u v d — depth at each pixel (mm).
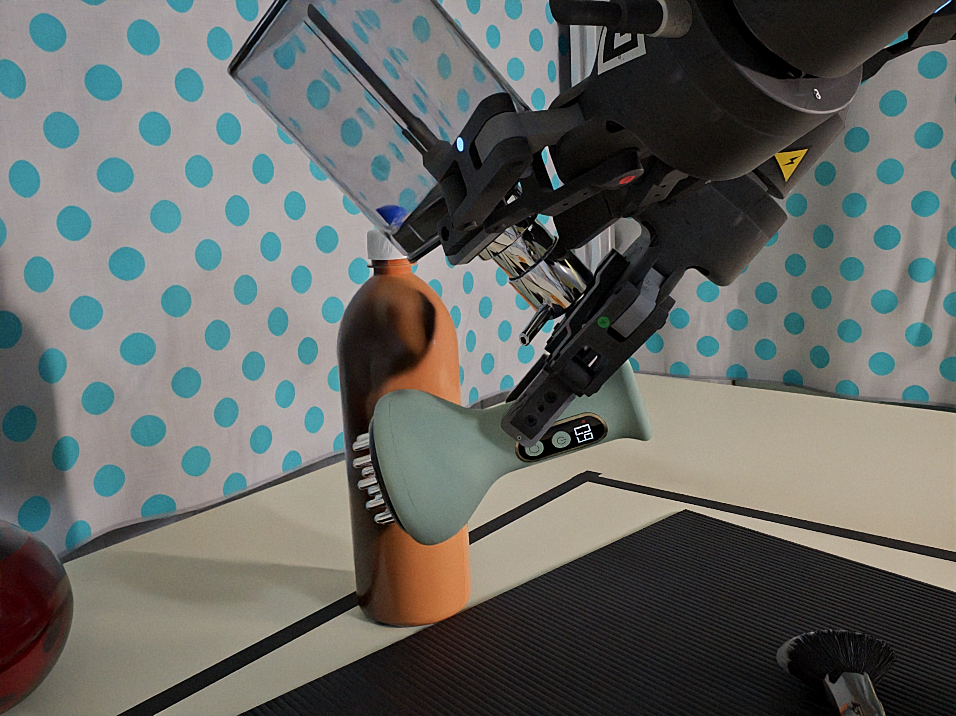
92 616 626
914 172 988
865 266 1035
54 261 716
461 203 330
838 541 683
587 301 444
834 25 244
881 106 993
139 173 751
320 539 738
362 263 955
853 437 928
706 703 484
